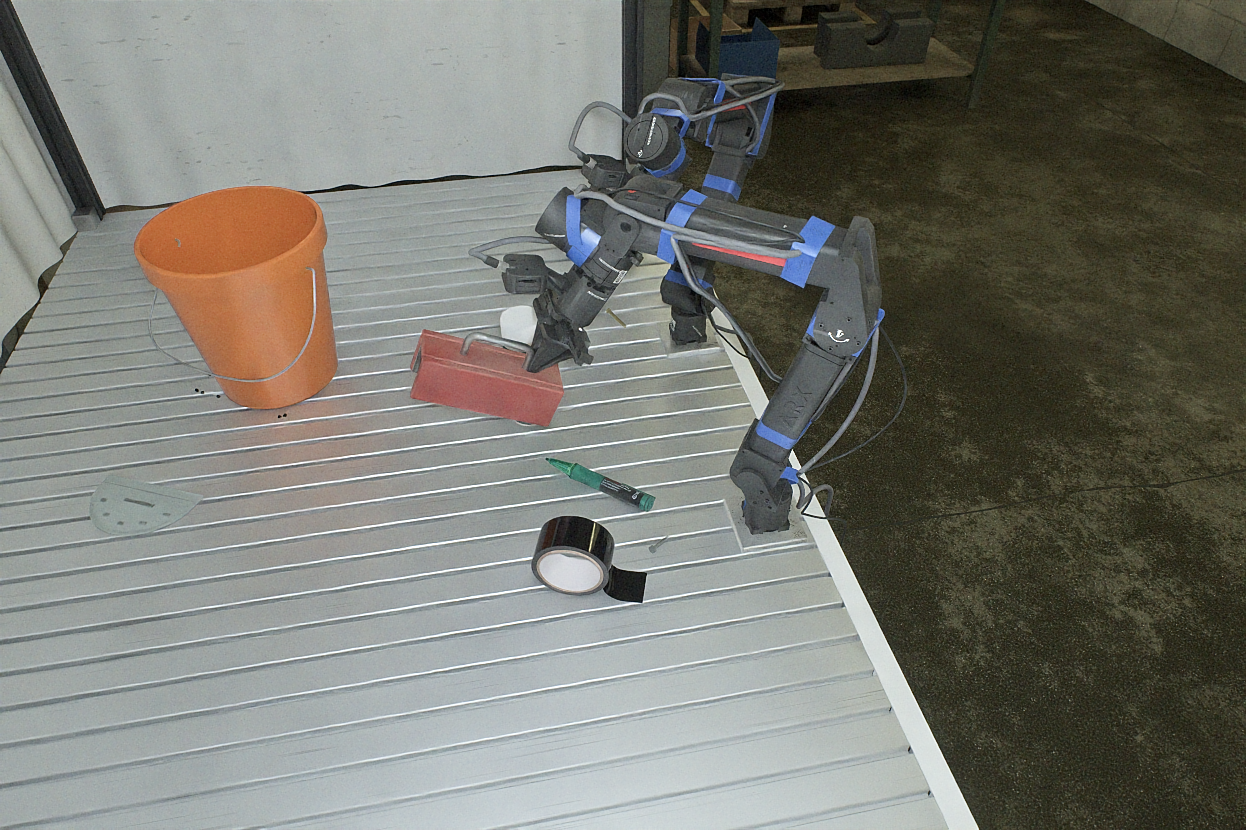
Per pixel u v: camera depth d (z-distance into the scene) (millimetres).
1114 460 2452
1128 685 1920
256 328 1219
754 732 945
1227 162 3870
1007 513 2304
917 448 2492
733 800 888
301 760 921
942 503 2332
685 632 1049
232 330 1212
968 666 1959
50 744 934
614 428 1311
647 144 1073
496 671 1001
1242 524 2271
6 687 986
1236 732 1835
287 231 1354
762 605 1068
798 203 3589
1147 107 4334
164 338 1487
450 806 884
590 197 920
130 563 1126
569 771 922
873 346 960
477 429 1310
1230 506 2319
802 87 4131
